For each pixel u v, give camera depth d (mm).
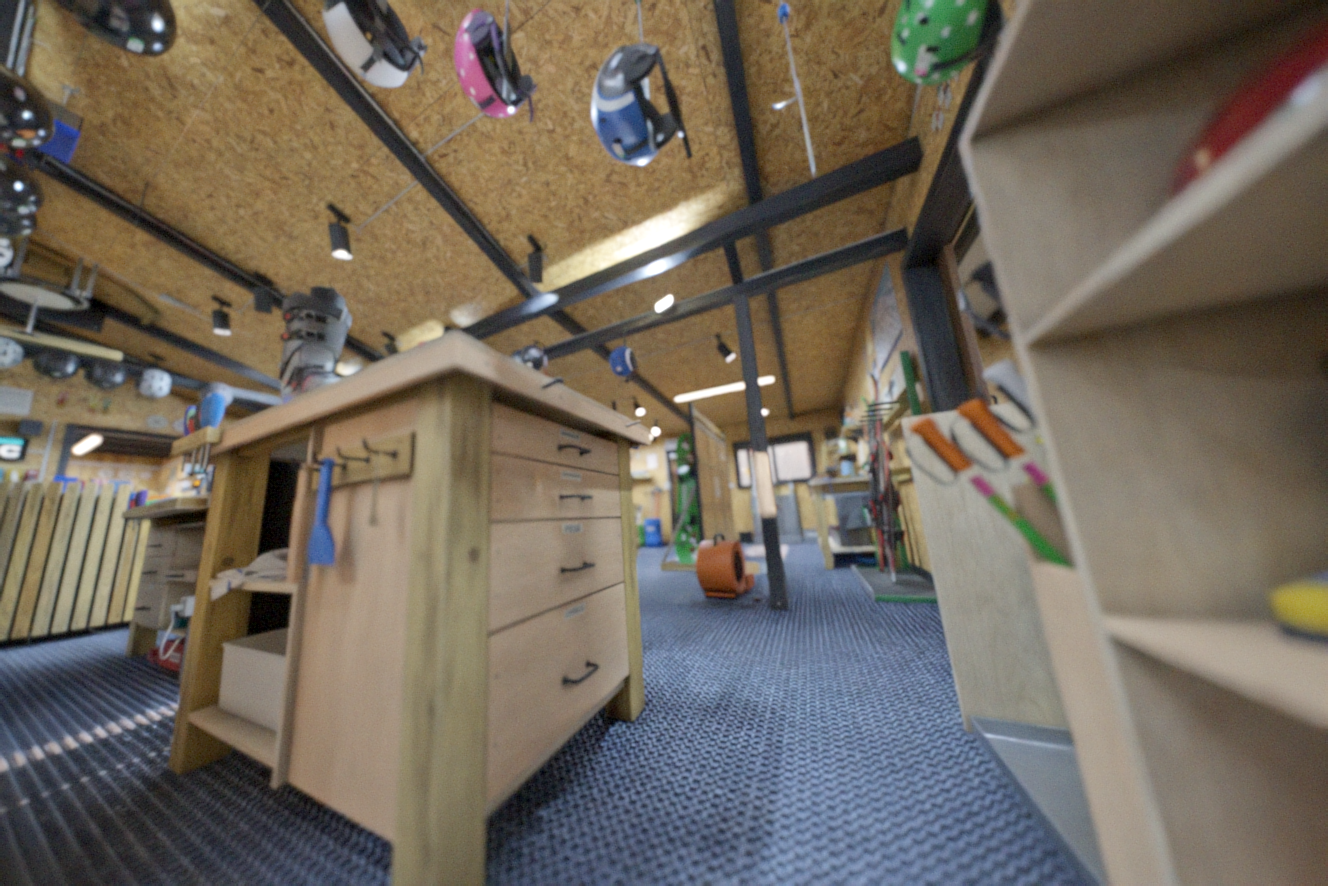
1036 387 472
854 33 1597
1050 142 500
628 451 1272
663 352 4222
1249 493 384
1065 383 460
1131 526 418
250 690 902
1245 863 355
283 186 2358
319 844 701
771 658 1453
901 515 3227
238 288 3194
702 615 2141
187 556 1904
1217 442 399
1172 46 442
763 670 1354
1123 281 348
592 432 1241
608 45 1678
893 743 892
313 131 2064
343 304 1027
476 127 2000
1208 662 307
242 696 917
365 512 742
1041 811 634
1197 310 414
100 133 2140
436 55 1744
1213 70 439
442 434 631
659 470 8066
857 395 4490
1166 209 380
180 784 901
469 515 640
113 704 1383
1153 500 414
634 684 1090
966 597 952
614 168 2144
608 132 948
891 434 3160
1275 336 391
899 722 976
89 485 2556
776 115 1873
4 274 2720
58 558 2423
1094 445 441
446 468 614
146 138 2149
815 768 825
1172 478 409
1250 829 356
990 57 1191
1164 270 334
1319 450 368
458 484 628
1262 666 281
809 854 623
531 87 1059
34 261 2944
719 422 7296
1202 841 368
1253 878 352
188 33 1726
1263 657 296
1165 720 388
